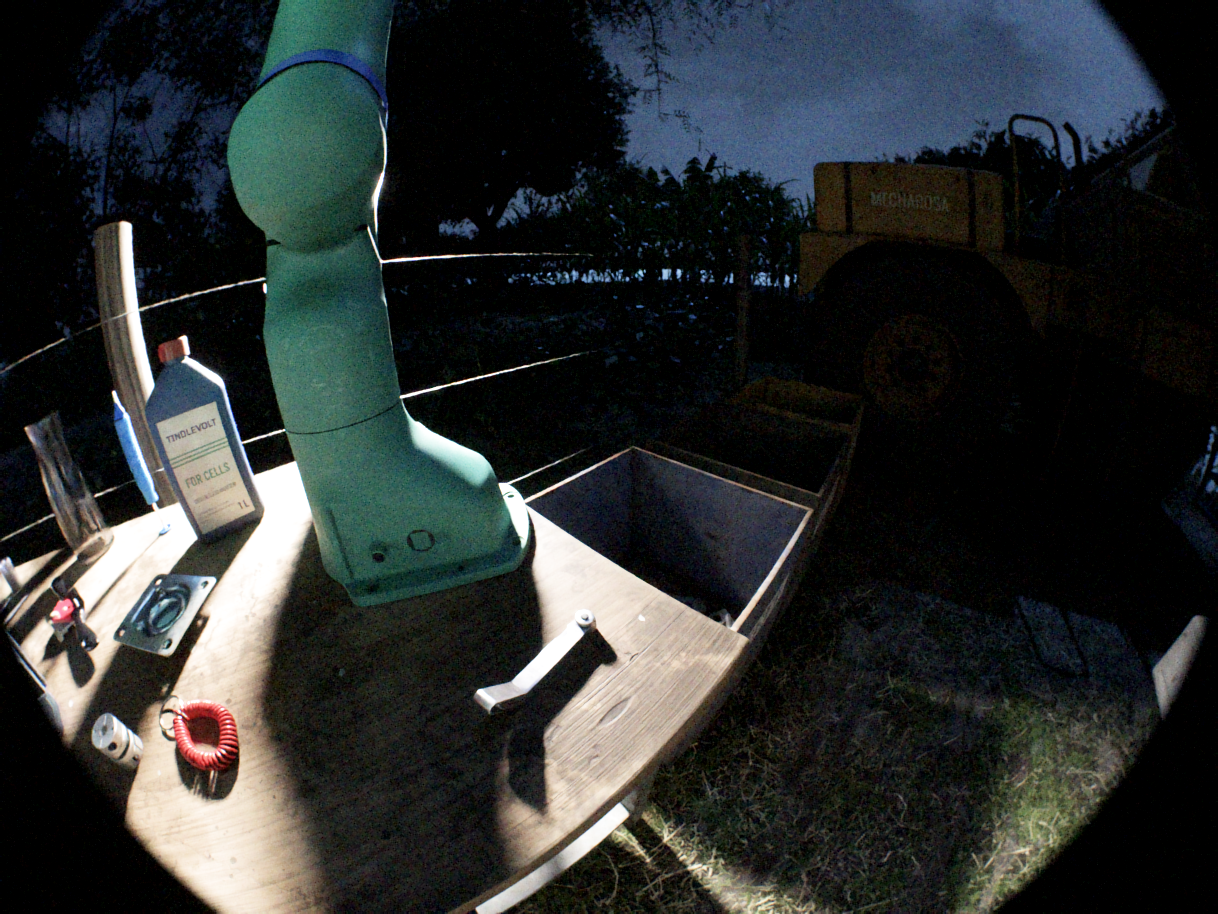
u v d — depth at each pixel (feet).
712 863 1.180
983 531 3.905
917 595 3.252
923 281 4.676
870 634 2.956
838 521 4.972
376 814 0.283
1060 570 2.469
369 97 0.438
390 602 0.784
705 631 0.729
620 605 0.824
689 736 1.832
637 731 0.508
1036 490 4.373
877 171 4.582
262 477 1.323
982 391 4.313
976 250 3.724
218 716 0.297
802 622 3.354
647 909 0.869
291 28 0.343
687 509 3.215
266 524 1.002
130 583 0.481
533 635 0.734
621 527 3.659
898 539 4.305
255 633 0.567
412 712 0.506
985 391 4.264
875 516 4.925
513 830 0.314
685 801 1.732
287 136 0.346
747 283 5.878
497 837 0.297
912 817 0.976
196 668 0.386
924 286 4.694
